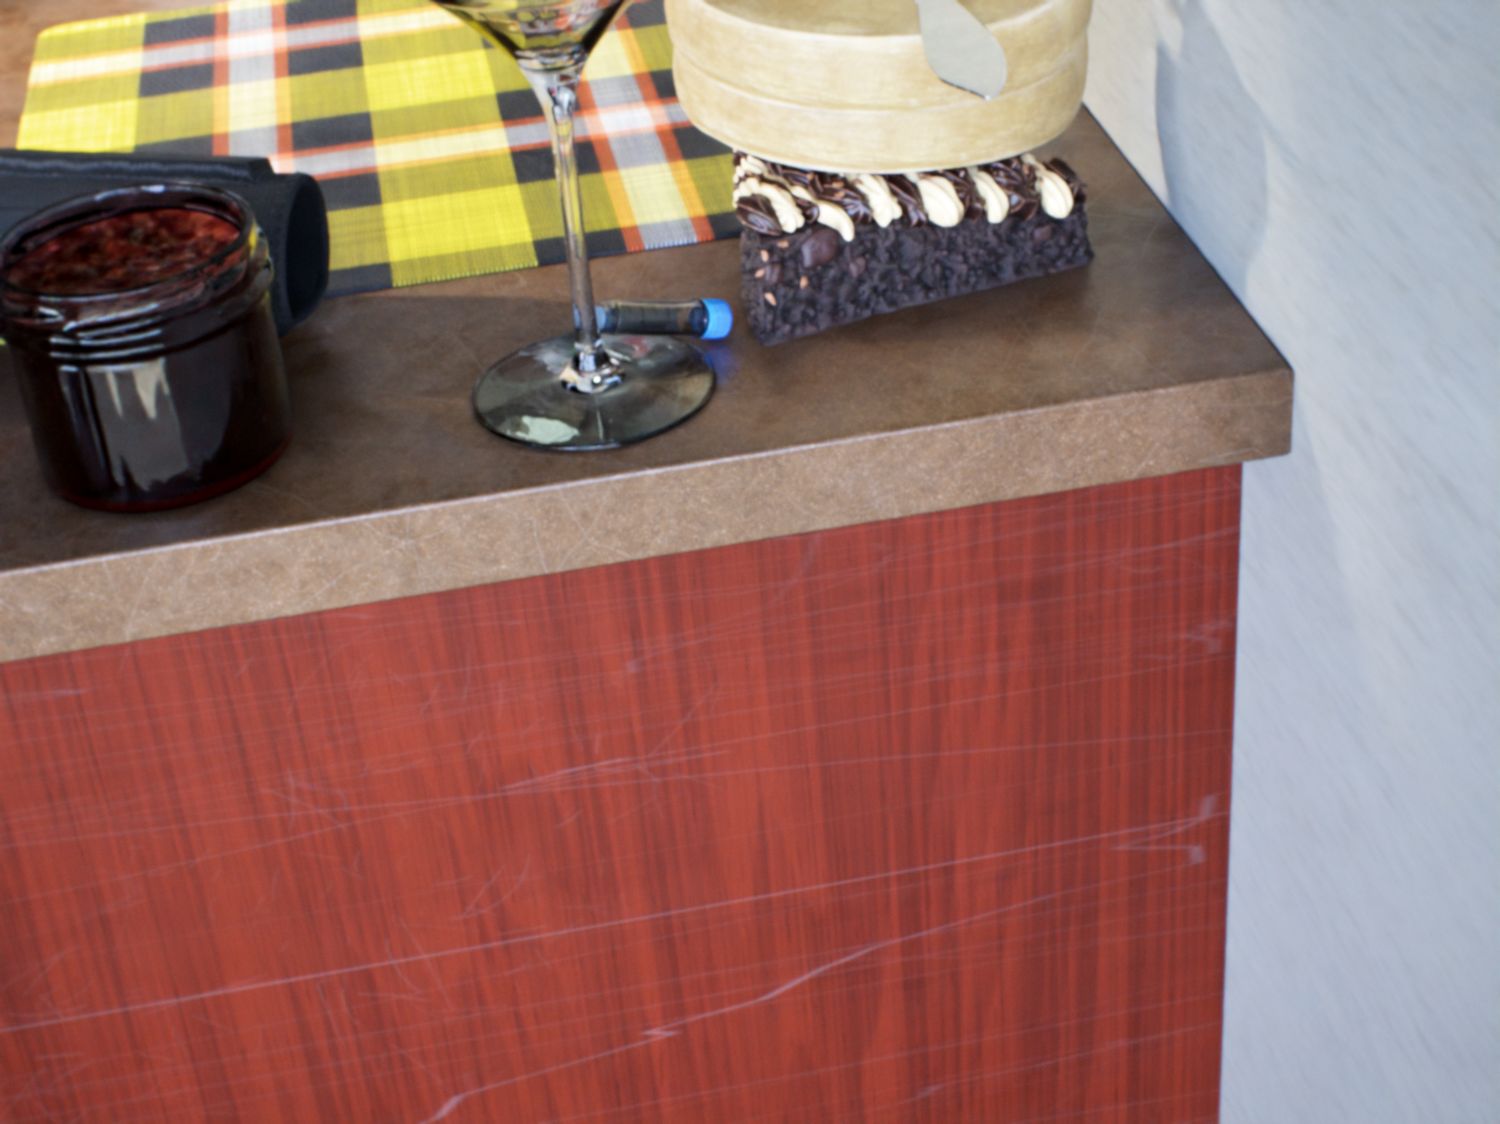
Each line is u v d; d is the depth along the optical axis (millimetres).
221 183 792
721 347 796
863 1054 930
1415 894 726
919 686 845
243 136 974
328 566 733
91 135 987
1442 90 616
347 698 807
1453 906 697
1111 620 845
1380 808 744
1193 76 808
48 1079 867
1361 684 744
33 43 1089
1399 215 656
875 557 815
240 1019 869
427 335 820
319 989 868
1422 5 619
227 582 730
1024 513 816
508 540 739
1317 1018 838
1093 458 761
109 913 835
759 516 750
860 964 906
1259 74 746
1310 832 814
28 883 823
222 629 785
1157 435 761
